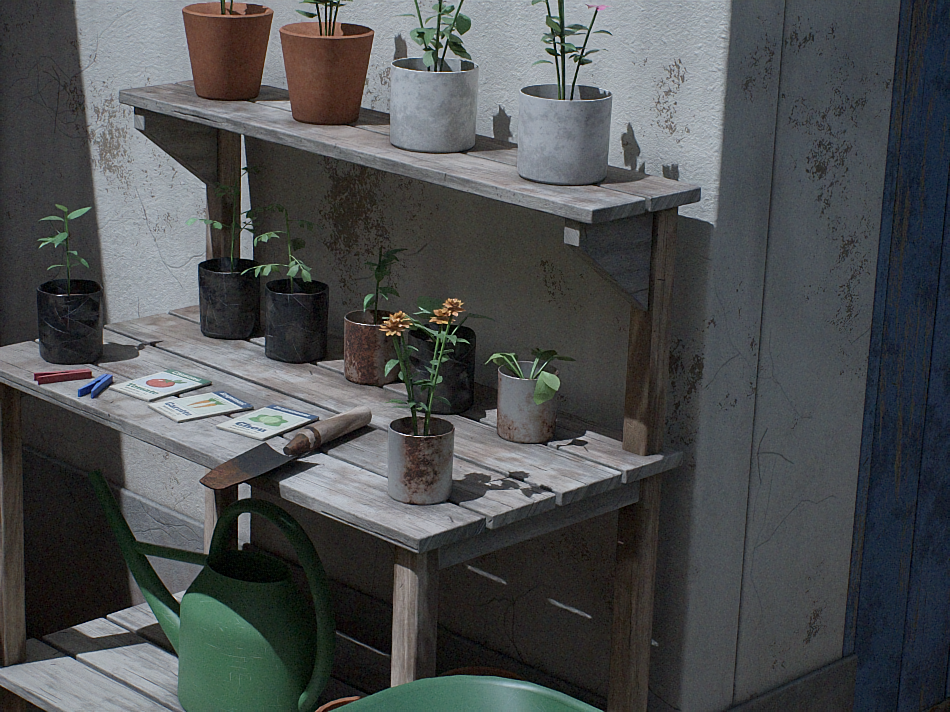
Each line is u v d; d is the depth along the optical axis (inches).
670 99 109.98
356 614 132.58
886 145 118.13
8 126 149.09
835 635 125.38
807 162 113.61
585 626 120.39
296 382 120.25
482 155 113.11
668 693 117.09
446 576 127.29
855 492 123.53
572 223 104.52
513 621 124.16
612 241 106.13
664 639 116.61
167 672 126.85
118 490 147.01
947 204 123.59
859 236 118.28
